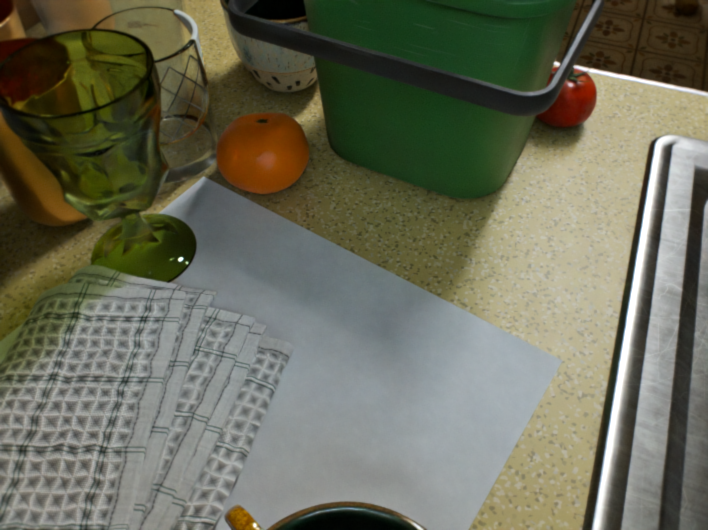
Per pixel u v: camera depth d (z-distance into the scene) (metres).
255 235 0.460
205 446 0.341
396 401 0.373
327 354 0.395
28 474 0.323
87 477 0.322
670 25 2.363
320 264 0.442
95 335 0.377
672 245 0.447
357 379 0.383
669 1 2.477
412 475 0.345
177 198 0.485
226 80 0.585
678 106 0.554
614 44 2.284
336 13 0.404
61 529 0.303
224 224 0.467
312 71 0.545
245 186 0.466
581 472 0.345
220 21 0.652
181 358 0.369
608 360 0.390
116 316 0.385
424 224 0.466
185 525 0.314
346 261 0.443
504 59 0.375
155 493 0.322
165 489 0.323
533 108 0.337
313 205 0.479
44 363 0.364
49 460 0.328
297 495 0.338
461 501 0.336
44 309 0.389
